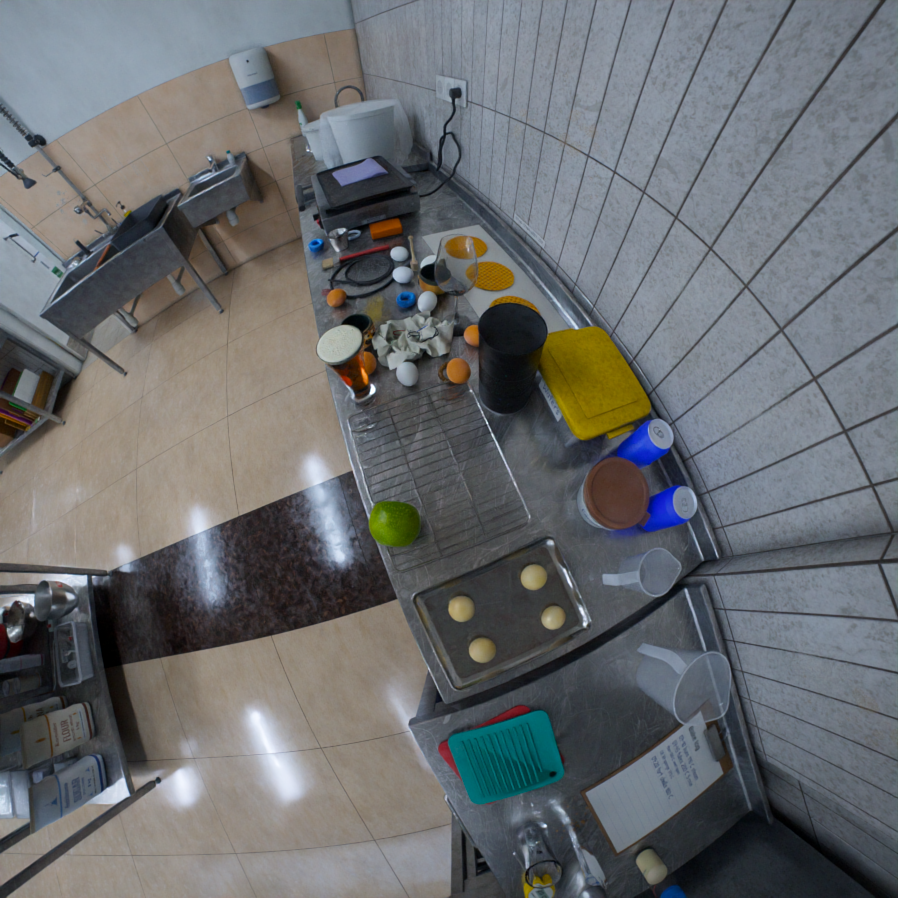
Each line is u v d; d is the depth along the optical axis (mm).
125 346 1891
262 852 741
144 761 850
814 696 217
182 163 1124
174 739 934
